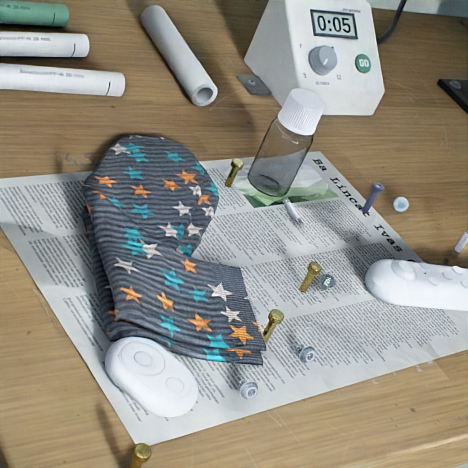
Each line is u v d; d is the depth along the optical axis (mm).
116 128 805
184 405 581
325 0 953
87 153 761
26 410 552
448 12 1313
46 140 756
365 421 646
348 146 927
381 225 838
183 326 633
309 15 937
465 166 985
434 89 1103
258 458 588
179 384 588
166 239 694
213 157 826
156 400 574
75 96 820
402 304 752
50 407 560
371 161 921
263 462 587
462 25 1297
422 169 946
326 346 688
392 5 1252
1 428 537
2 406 548
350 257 784
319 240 786
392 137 975
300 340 683
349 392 662
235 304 671
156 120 837
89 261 665
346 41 959
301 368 661
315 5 944
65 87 806
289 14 923
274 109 930
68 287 638
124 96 848
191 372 620
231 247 736
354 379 672
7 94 785
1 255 640
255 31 1048
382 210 860
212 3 1062
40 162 732
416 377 701
